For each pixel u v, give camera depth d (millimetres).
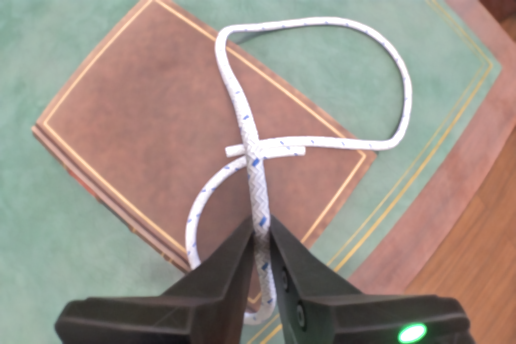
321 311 53
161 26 211
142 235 200
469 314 1029
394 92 264
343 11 268
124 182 201
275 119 211
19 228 230
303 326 67
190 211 202
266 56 258
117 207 200
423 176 260
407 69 268
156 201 201
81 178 199
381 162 258
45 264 230
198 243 201
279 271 96
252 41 258
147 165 203
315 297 69
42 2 248
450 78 271
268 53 259
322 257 248
